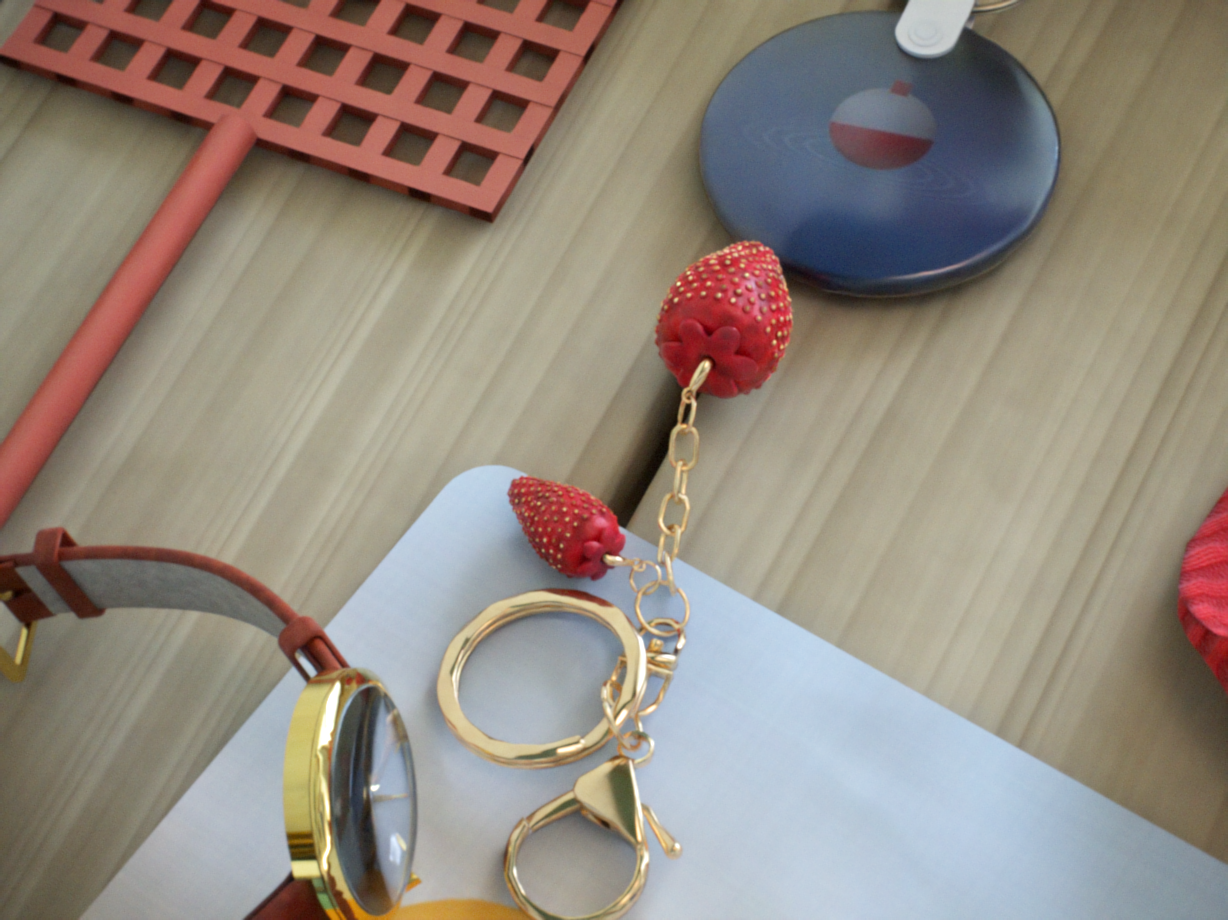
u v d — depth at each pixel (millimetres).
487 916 394
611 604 415
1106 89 474
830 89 467
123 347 454
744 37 484
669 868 397
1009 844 397
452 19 484
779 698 411
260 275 461
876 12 477
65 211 470
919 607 421
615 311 454
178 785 411
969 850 397
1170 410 439
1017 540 427
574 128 475
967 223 451
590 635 418
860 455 436
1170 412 438
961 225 451
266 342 453
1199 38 480
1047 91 475
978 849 397
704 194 466
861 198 454
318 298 458
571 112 477
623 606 421
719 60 482
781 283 436
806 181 457
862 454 437
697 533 430
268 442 443
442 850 400
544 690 414
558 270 459
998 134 461
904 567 425
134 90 478
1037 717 410
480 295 457
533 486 423
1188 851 395
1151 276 453
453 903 396
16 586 414
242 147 468
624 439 440
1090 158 466
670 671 411
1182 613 407
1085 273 454
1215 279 452
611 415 443
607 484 436
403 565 426
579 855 399
